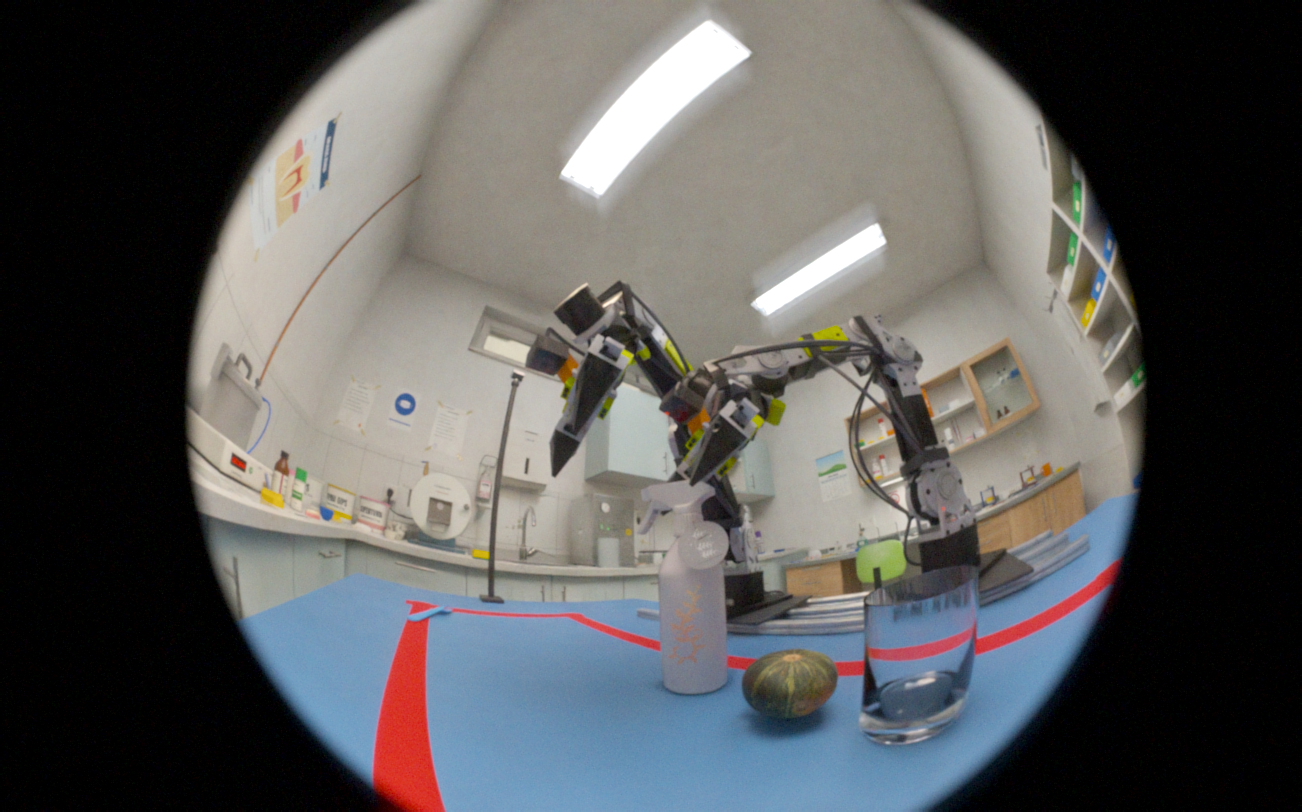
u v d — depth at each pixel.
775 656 0.164
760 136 1.145
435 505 1.043
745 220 1.683
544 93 0.843
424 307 1.554
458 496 1.123
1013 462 1.177
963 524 0.256
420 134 0.721
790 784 0.054
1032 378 1.102
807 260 1.891
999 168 0.511
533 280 2.035
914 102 0.618
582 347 2.469
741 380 0.518
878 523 2.030
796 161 1.258
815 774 0.056
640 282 2.159
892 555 1.174
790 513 2.735
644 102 0.974
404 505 1.139
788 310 2.322
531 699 0.163
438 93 0.557
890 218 1.474
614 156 1.248
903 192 1.252
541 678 0.214
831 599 0.452
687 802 0.053
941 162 0.912
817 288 2.106
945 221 1.325
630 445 1.954
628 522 1.646
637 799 0.055
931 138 0.791
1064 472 0.551
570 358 0.359
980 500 1.356
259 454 0.341
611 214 1.627
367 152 0.437
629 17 0.488
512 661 0.244
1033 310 0.966
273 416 0.448
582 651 0.327
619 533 1.579
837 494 2.418
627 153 1.253
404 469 1.206
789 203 1.535
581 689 0.203
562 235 1.725
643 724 0.144
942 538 0.267
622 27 0.545
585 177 1.332
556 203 1.503
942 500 0.283
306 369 0.696
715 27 0.543
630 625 0.509
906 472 0.362
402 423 1.277
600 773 0.077
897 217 1.448
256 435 0.323
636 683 0.229
